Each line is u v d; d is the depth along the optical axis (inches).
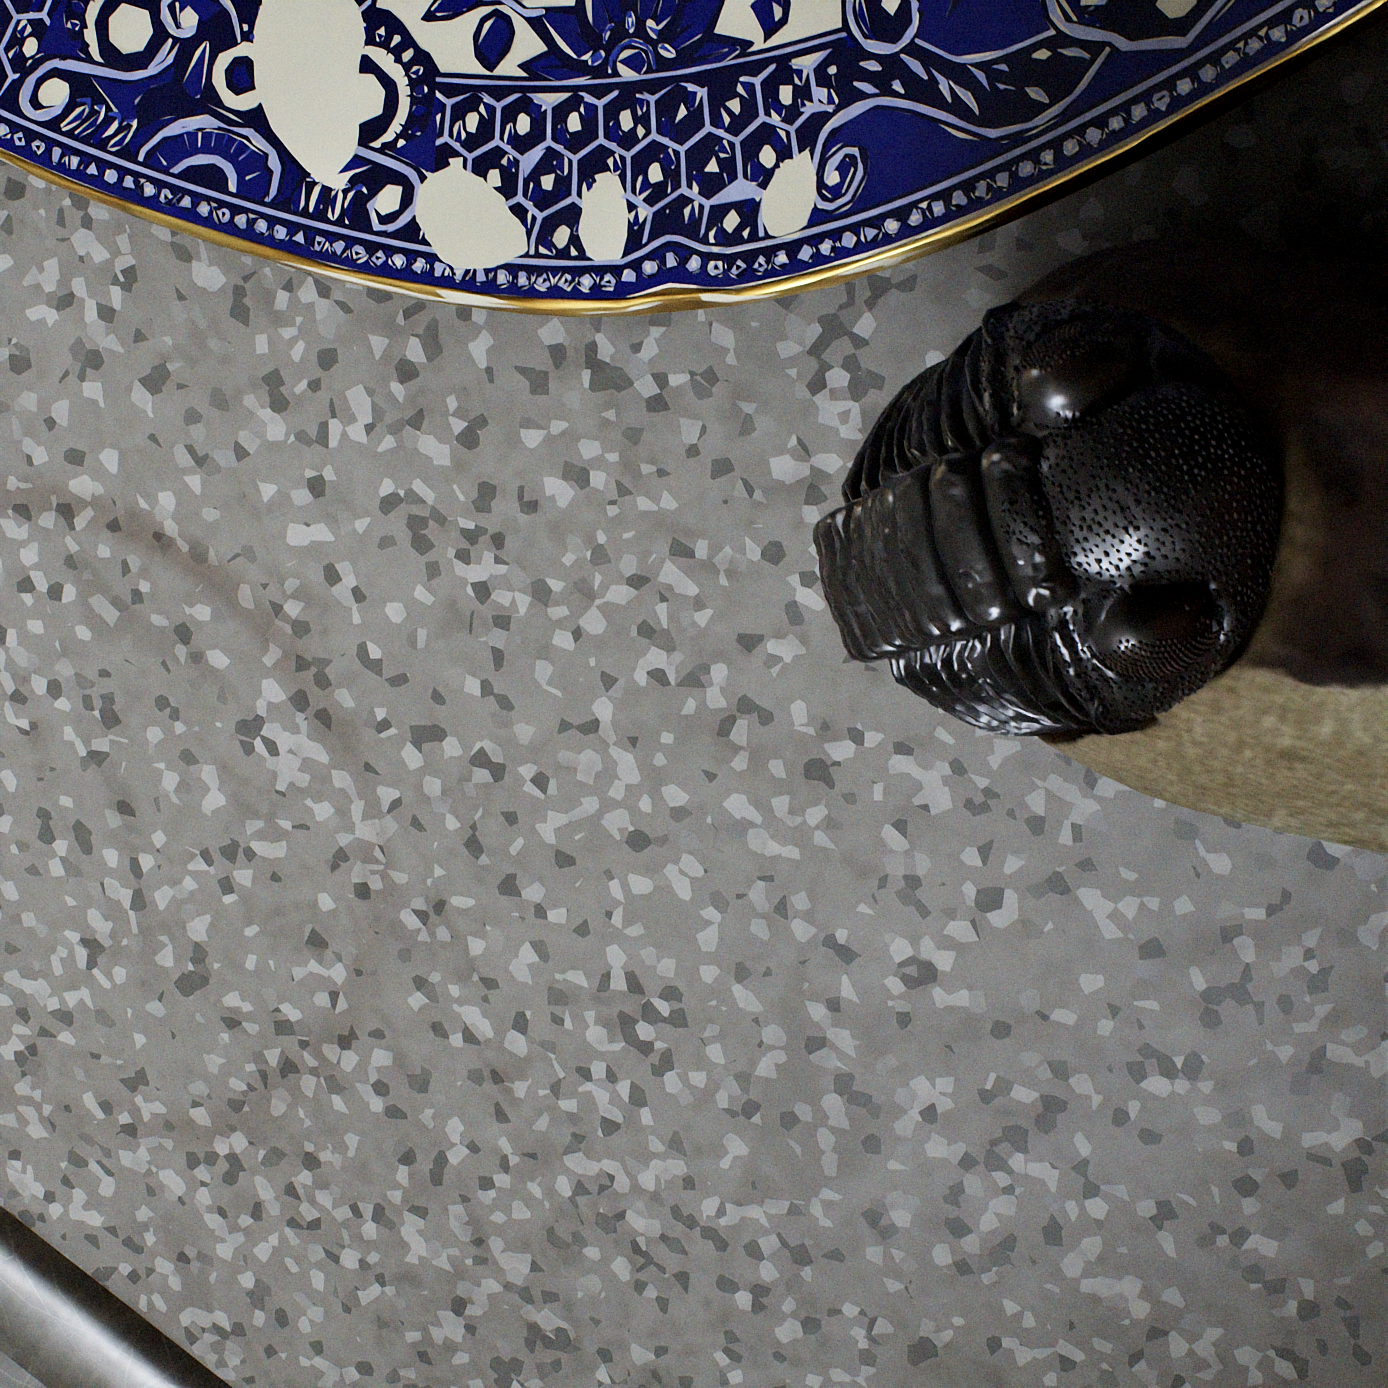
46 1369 12.39
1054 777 9.55
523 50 8.57
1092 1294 10.25
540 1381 11.45
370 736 10.62
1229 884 9.44
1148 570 6.14
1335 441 6.39
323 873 10.94
